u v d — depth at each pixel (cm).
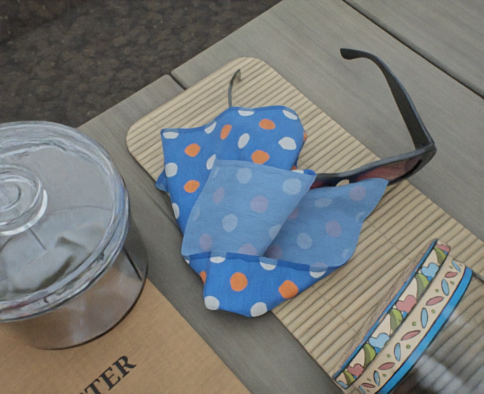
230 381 34.3
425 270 26.6
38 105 139.9
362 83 46.7
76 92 141.8
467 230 39.0
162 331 36.0
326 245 38.6
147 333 36.0
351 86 46.6
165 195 41.8
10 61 147.6
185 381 34.4
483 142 43.2
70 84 143.2
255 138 38.2
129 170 43.0
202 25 152.7
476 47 48.1
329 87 46.7
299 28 50.3
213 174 39.1
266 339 35.9
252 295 35.4
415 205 40.1
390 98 45.8
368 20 50.4
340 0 51.8
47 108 139.4
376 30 49.7
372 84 46.6
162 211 41.0
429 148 37.6
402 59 47.9
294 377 34.6
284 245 38.7
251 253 36.1
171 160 41.5
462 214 40.1
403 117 42.1
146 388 34.2
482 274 37.3
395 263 37.9
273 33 50.1
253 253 36.1
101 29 152.9
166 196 41.7
